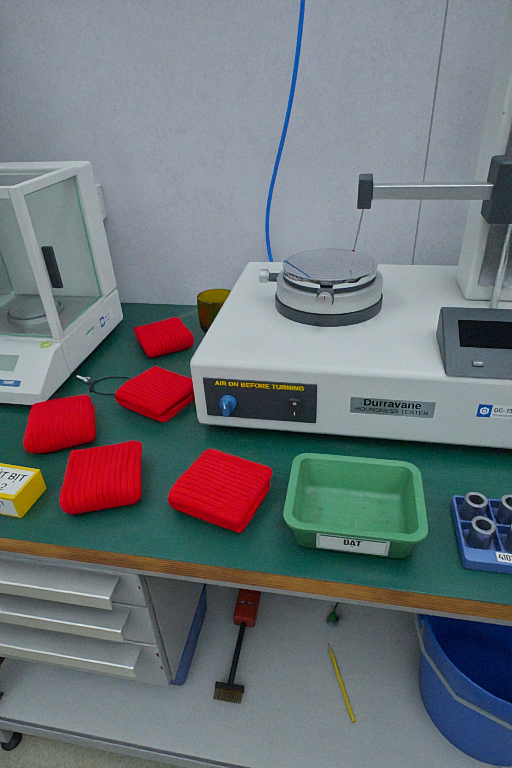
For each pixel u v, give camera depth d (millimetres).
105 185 1057
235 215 1040
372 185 684
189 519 606
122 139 999
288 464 683
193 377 693
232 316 792
